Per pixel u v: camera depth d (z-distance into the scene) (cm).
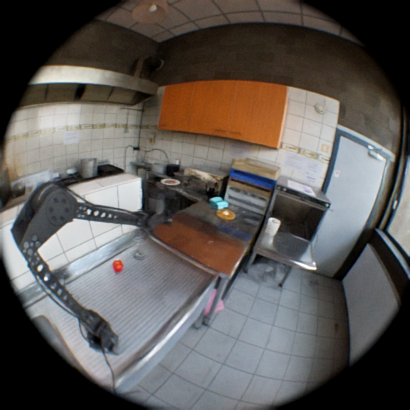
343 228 156.3
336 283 163.8
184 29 154.9
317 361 60.4
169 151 259.7
